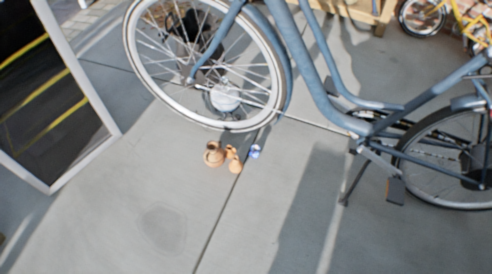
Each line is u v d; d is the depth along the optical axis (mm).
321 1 1718
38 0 583
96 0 2155
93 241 940
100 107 1014
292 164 1155
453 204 955
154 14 1893
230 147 1120
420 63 1603
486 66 1486
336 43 1677
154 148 1196
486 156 619
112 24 1852
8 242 899
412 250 922
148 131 1251
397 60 1604
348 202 1051
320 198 1064
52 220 977
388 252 925
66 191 1059
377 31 1718
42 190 972
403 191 800
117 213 1014
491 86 1518
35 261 868
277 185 1099
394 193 796
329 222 1005
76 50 1674
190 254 933
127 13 790
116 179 1102
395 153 813
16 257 867
